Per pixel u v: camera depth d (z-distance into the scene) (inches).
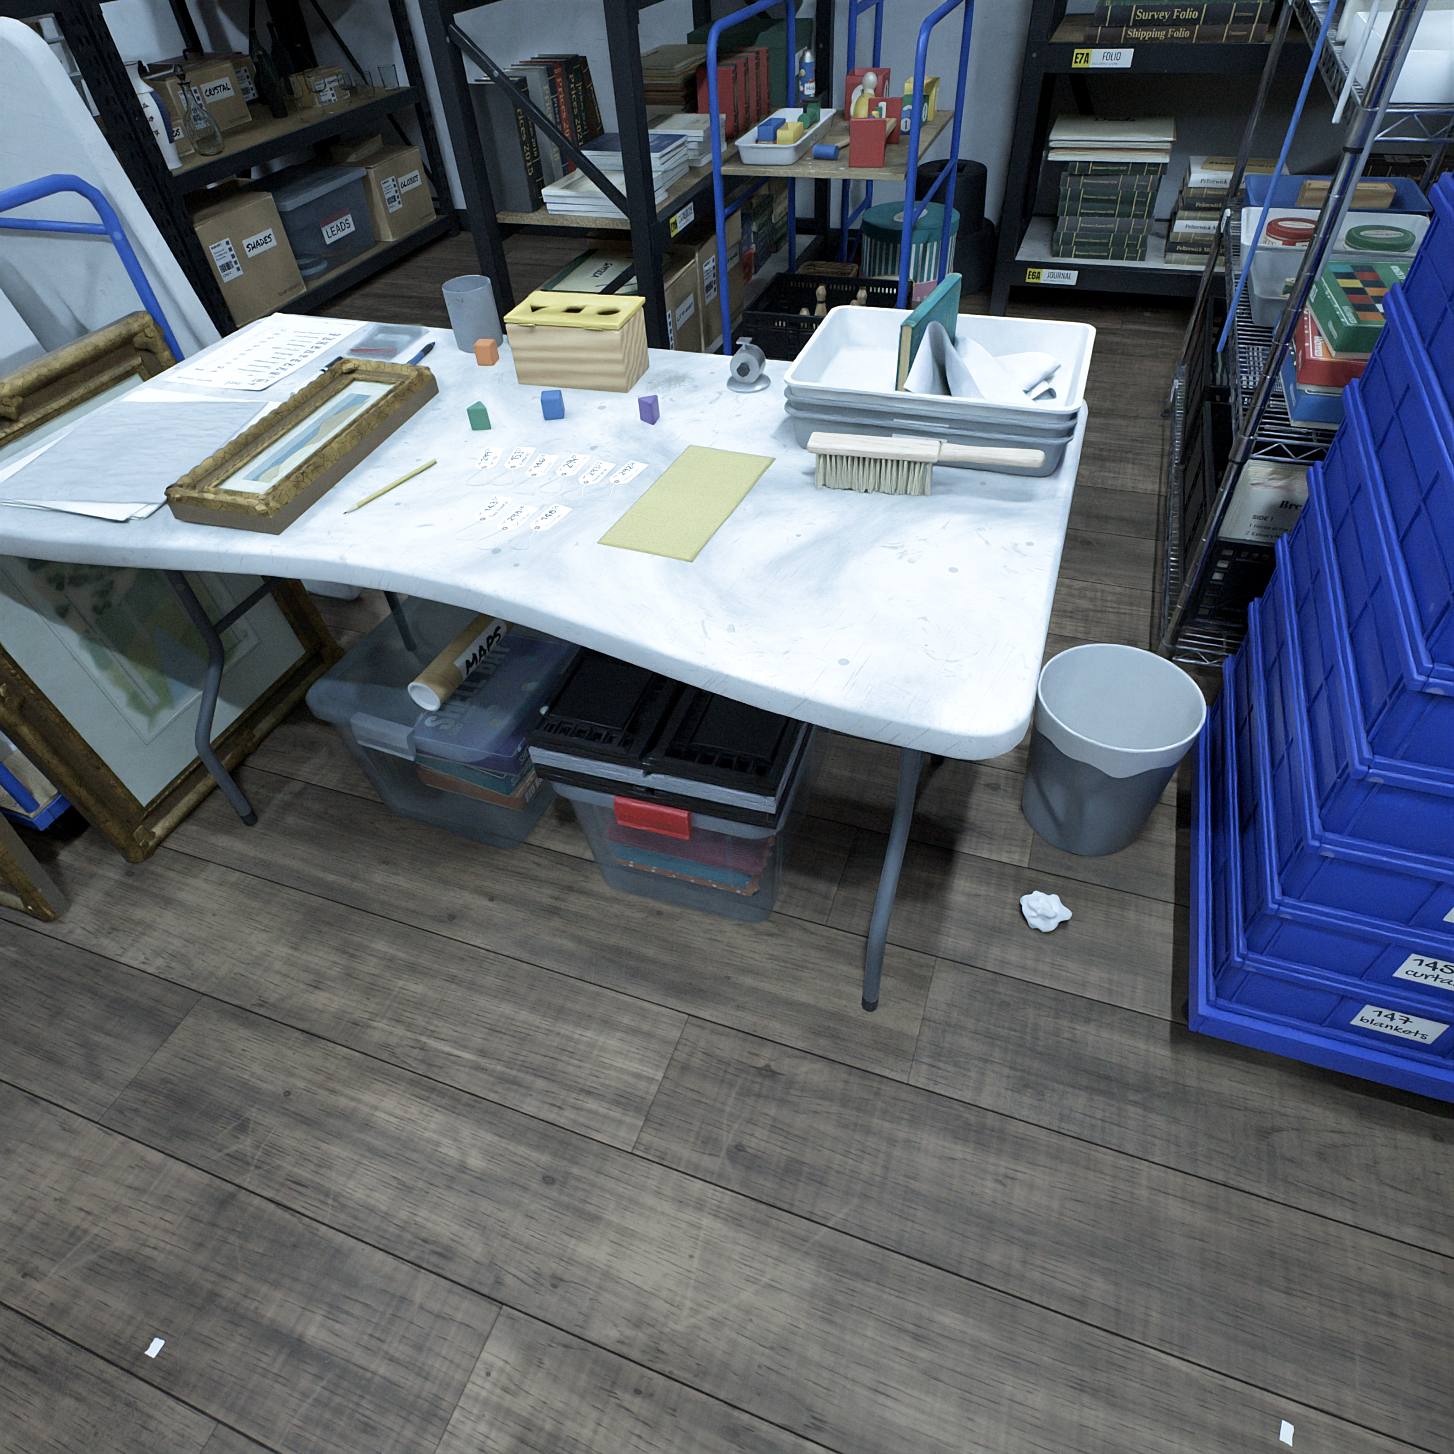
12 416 56.64
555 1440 42.42
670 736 51.42
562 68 100.11
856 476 44.96
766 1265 47.10
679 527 44.00
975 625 37.54
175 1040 58.10
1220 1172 49.03
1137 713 64.25
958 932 60.45
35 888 63.29
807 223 152.32
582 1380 44.02
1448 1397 41.69
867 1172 50.06
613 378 54.70
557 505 46.17
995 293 130.03
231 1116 54.35
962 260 136.46
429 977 60.30
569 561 42.59
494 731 67.93
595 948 61.17
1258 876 45.94
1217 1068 53.03
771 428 50.87
